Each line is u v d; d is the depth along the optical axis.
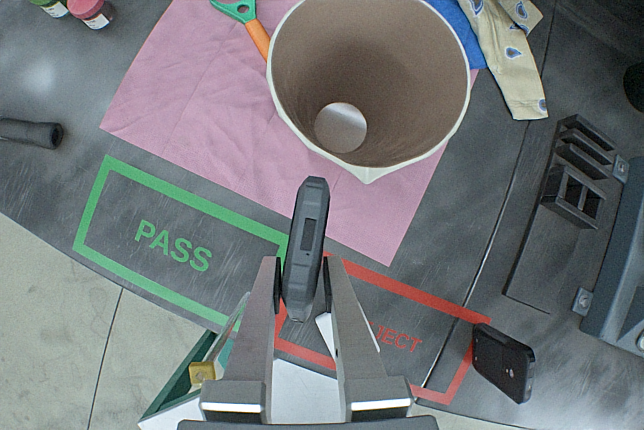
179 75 0.424
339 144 0.428
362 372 0.118
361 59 0.343
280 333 0.435
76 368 1.257
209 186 0.429
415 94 0.322
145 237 0.422
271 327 0.149
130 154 0.420
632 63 0.484
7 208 0.403
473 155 0.455
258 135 0.431
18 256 1.236
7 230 1.231
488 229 0.456
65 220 0.412
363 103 0.413
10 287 1.230
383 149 0.336
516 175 0.460
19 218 0.405
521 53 0.450
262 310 0.149
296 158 0.435
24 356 1.233
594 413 0.476
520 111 0.447
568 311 0.468
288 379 0.568
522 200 0.461
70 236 0.413
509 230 0.459
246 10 0.431
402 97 0.344
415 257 0.448
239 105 0.430
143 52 0.420
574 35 0.472
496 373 0.381
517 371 0.338
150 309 1.289
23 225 0.406
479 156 0.455
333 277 0.174
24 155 0.406
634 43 0.485
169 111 0.422
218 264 0.429
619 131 0.478
